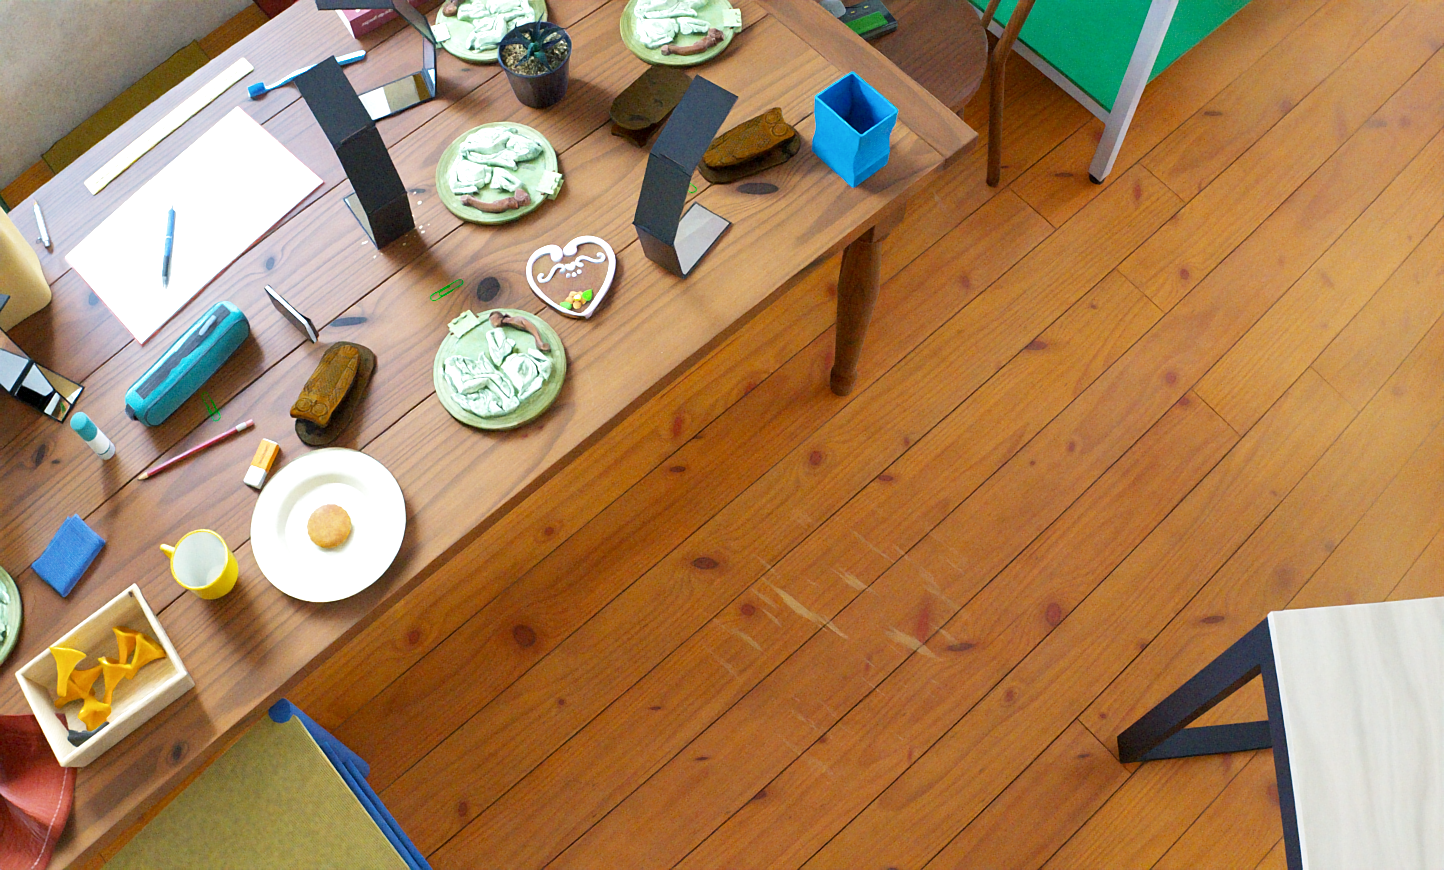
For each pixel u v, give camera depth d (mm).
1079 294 2607
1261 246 2663
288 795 1757
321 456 1620
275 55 1902
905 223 2667
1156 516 2422
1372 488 2447
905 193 1812
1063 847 2182
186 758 1483
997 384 2526
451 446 1646
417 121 1847
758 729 2263
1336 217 2699
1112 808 2208
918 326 2573
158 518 1604
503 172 1784
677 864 2170
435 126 1842
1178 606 2353
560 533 2400
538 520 2409
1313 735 1523
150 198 1793
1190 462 2466
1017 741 2256
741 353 2546
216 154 1824
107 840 1460
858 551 2392
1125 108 2471
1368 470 2463
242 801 1751
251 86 1859
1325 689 1546
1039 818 2202
